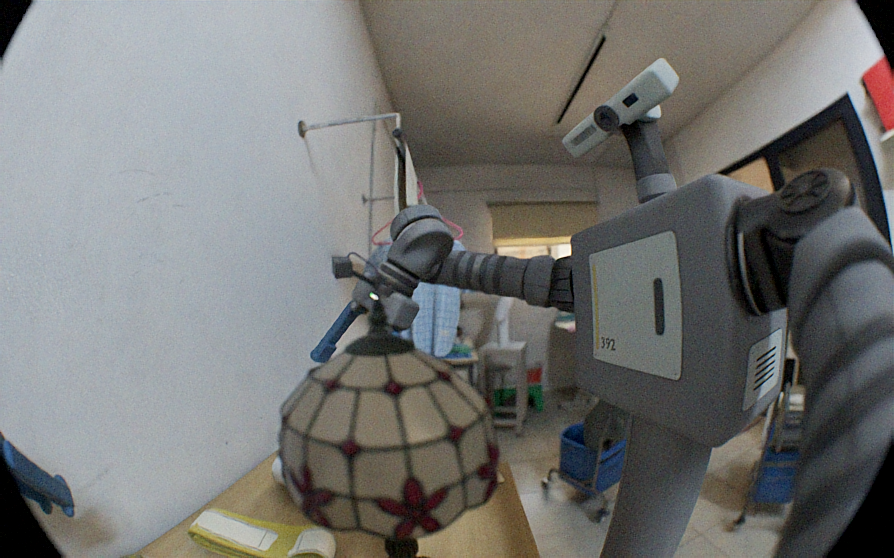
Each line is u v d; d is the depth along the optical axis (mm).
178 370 314
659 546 215
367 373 196
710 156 1940
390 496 140
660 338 269
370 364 204
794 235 108
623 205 3321
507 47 1604
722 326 185
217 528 193
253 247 565
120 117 196
